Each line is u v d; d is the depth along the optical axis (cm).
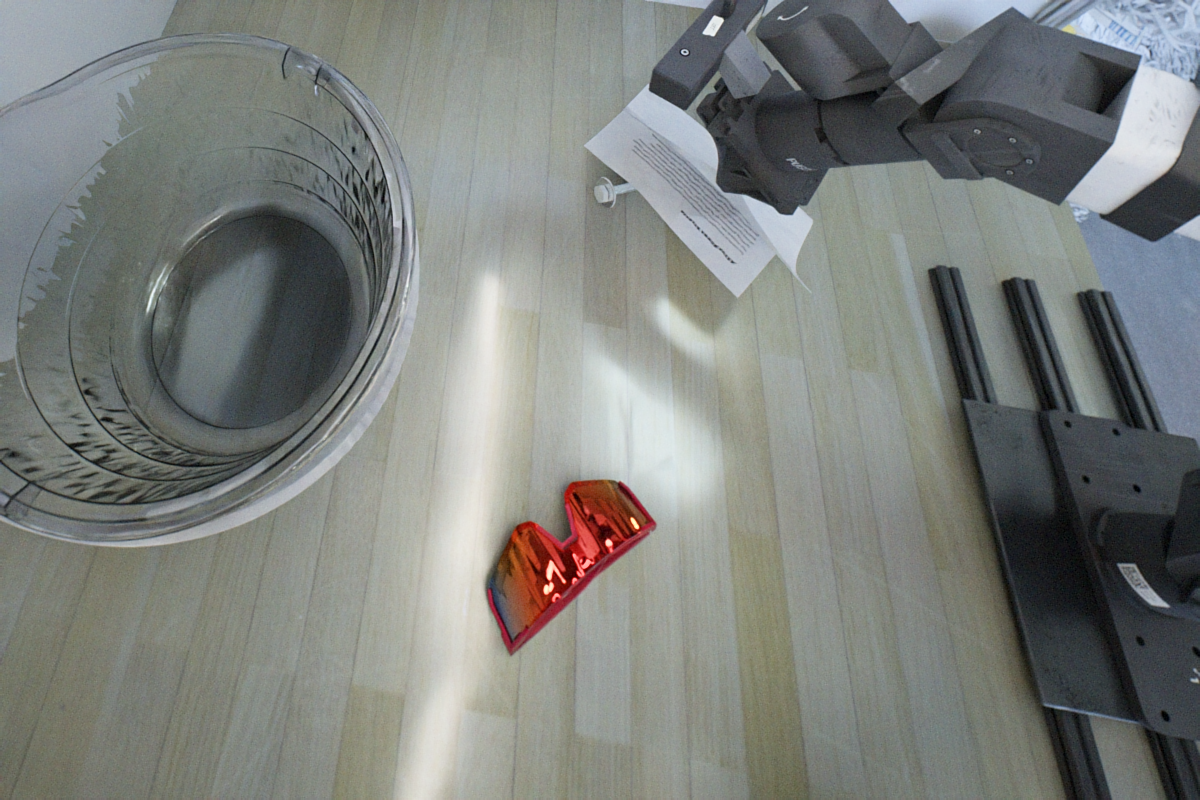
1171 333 144.4
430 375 62.0
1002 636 52.6
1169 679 48.8
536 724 49.2
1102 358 64.0
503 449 58.9
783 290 67.1
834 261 68.9
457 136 75.8
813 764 48.4
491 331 64.3
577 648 51.6
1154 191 31.0
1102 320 64.5
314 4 85.7
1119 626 50.4
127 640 51.2
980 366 61.8
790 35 40.9
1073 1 73.9
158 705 49.2
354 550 54.6
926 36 40.0
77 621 51.7
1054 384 61.1
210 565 53.8
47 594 52.6
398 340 51.6
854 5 39.0
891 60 38.6
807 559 55.1
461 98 78.6
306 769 47.6
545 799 47.1
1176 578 46.1
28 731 48.3
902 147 40.2
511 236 69.5
